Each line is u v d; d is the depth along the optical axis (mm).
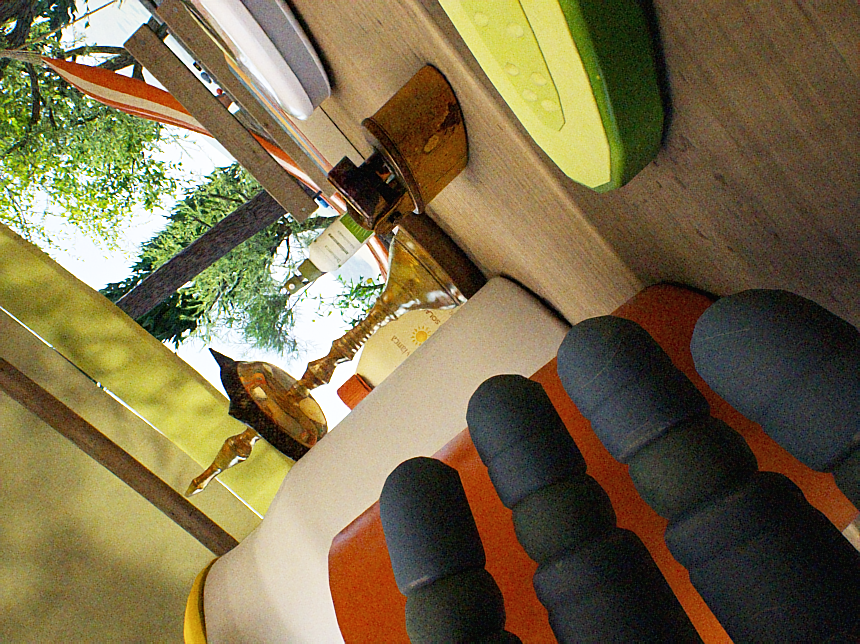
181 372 2749
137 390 2728
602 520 75
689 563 64
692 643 68
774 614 57
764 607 57
